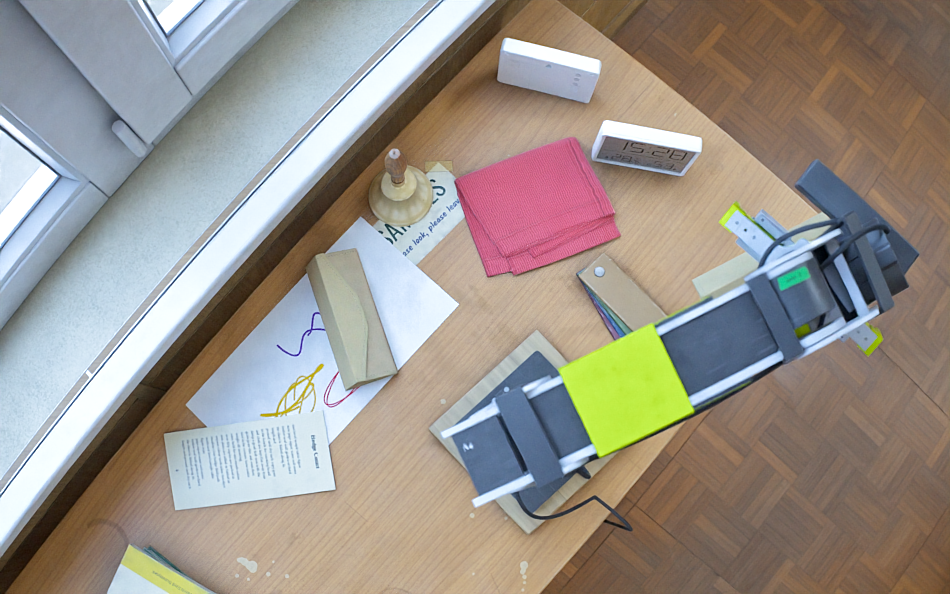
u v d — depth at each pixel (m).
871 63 1.996
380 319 1.132
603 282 1.128
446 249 1.154
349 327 1.099
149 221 0.989
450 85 1.192
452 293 1.145
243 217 0.990
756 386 1.863
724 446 1.842
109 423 1.114
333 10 1.033
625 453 1.113
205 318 1.164
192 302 0.974
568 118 1.185
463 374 1.128
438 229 1.158
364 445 1.113
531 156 1.158
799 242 0.761
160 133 0.990
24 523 0.949
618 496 1.104
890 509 1.817
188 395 1.121
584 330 1.138
